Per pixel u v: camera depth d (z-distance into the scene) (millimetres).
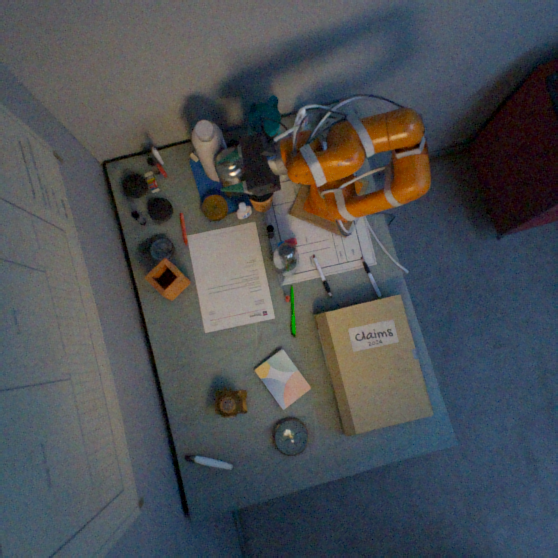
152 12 1087
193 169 1625
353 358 1480
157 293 1580
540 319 2447
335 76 1534
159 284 1492
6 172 968
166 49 1208
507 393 2404
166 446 1518
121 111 1405
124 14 1073
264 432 1527
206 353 1556
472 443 2376
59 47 1117
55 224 1125
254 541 2325
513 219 2199
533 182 1985
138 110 1421
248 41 1260
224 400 1443
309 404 1536
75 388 991
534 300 2458
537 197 1986
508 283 2469
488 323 2445
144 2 1056
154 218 1593
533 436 2380
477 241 2495
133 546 1094
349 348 1483
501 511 2340
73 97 1293
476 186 2529
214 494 1505
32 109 1210
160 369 1551
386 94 1745
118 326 1369
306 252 1595
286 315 1570
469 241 2495
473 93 1953
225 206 1588
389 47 1468
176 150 1638
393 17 1338
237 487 1508
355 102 1735
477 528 2331
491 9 1443
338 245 1598
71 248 1177
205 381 1546
